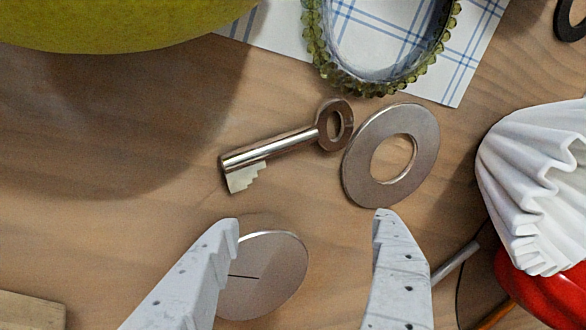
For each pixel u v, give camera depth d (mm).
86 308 158
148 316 85
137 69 127
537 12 193
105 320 165
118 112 130
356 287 230
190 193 155
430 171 212
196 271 96
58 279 147
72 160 131
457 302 293
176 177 150
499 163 190
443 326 301
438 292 274
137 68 127
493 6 178
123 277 159
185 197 155
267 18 137
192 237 165
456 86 191
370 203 199
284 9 138
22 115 119
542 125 181
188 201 156
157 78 131
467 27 177
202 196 158
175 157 146
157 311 86
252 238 158
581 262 218
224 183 160
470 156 221
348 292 229
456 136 209
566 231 220
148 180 145
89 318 161
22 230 134
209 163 153
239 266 161
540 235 212
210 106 143
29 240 136
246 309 174
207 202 160
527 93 218
